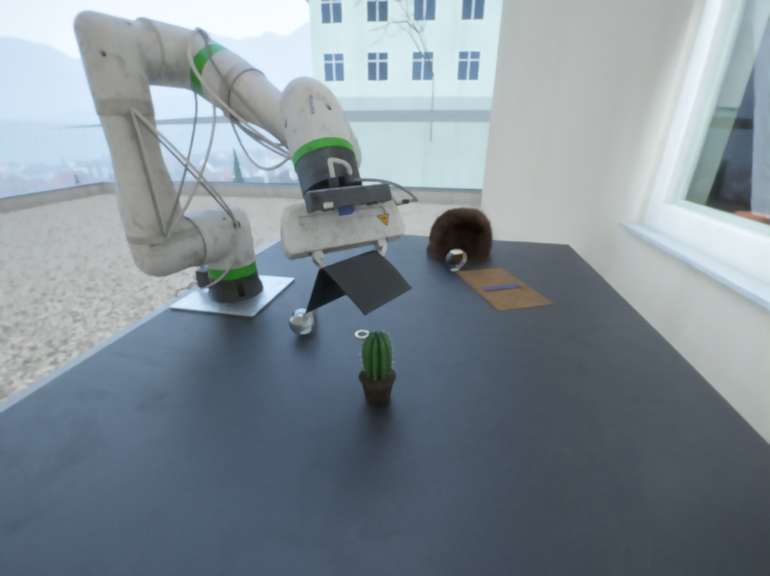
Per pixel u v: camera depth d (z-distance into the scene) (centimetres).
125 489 44.5
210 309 90.4
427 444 52.2
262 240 421.5
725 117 94.8
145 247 71.9
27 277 309.5
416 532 40.3
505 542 39.2
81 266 336.5
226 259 90.1
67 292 279.7
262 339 78.8
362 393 62.6
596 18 151.3
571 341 78.7
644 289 102.9
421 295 101.1
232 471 47.5
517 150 320.9
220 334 80.6
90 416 56.2
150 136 67.2
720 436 52.9
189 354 73.1
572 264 126.6
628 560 37.1
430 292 103.1
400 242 150.9
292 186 691.3
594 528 40.5
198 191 735.1
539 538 39.5
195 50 69.3
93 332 222.6
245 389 63.2
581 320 87.8
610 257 126.1
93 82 59.7
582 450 51.0
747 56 88.2
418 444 52.2
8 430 52.8
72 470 46.8
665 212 98.4
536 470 48.0
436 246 130.1
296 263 125.6
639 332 82.4
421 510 42.8
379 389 56.9
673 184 98.0
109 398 60.3
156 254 73.0
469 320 87.6
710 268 72.4
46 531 39.0
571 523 41.1
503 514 42.2
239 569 36.4
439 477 47.0
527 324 85.8
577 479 46.6
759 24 84.9
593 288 106.5
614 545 38.6
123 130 63.6
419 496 44.5
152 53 63.9
